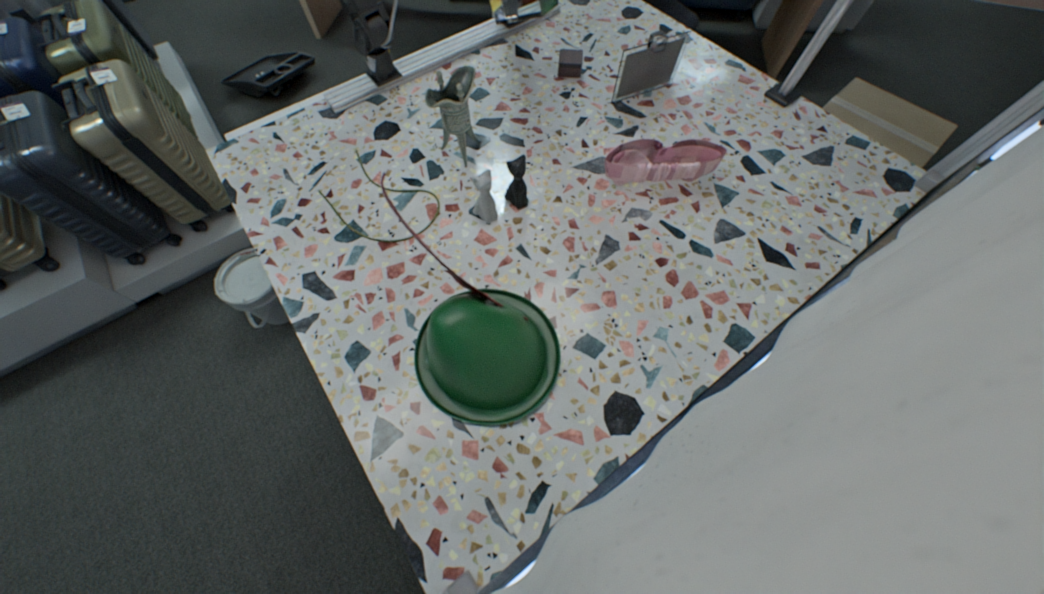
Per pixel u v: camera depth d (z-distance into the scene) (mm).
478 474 551
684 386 603
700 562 168
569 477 547
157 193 1404
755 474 237
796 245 717
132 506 1334
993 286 199
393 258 720
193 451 1412
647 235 734
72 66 1396
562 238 734
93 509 1332
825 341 348
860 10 2362
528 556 1116
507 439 572
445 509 532
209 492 1350
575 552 326
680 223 745
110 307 1557
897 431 172
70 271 1432
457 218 760
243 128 894
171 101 1711
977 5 2623
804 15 2021
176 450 1415
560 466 554
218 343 1603
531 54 997
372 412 593
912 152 1581
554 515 526
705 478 298
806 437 235
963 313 202
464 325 514
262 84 2116
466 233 743
